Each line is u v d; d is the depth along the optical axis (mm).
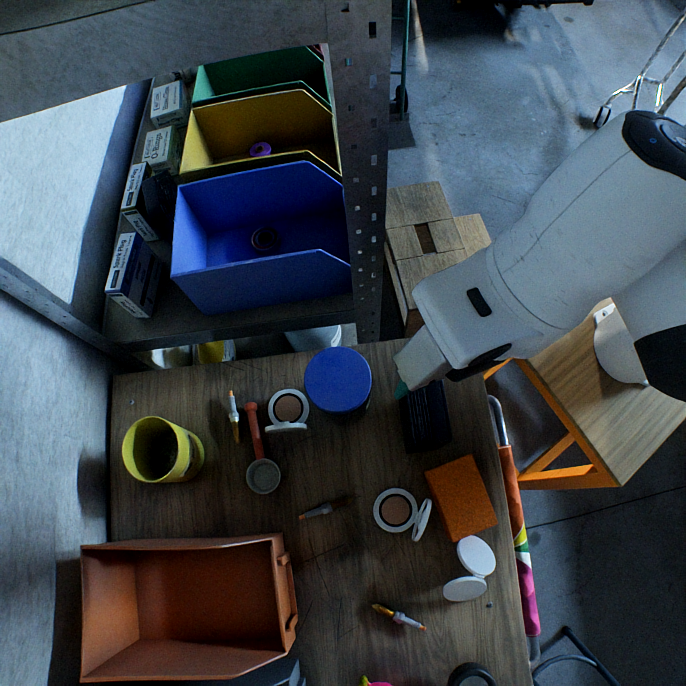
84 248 595
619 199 181
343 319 613
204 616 486
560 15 2296
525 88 2005
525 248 243
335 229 635
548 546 1216
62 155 537
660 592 1116
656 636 1073
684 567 1136
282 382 604
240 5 186
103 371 620
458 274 272
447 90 2015
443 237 1159
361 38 211
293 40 211
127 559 502
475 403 572
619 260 199
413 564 500
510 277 254
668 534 1178
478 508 488
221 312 598
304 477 553
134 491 558
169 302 615
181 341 619
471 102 1970
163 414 598
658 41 2143
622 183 177
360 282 504
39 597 387
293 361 614
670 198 166
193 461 528
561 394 705
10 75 196
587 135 1854
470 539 492
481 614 467
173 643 457
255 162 550
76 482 501
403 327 1370
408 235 1169
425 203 1207
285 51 681
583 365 721
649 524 1198
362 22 201
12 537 370
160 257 648
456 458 547
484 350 251
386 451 558
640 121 175
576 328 748
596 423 680
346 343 980
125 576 486
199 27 194
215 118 626
